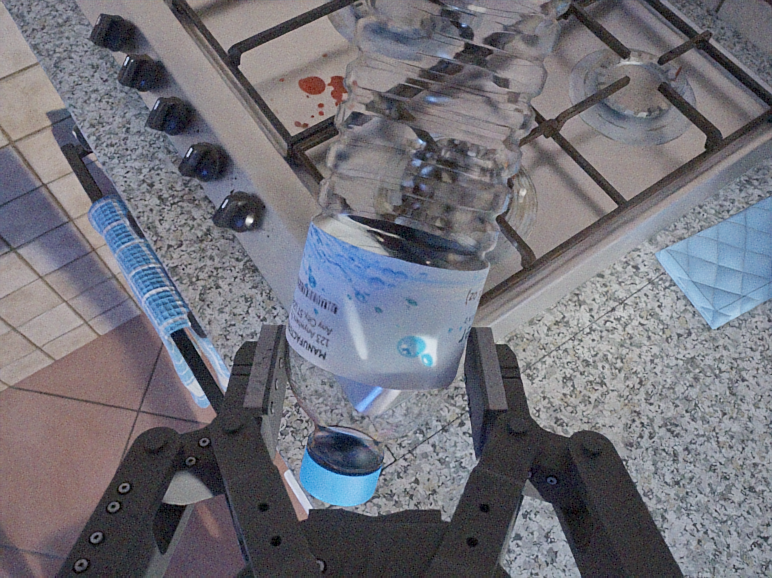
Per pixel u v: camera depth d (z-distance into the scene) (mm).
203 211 569
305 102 591
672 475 483
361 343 176
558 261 527
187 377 887
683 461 488
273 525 138
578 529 166
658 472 483
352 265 172
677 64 629
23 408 1359
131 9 621
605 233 538
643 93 597
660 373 518
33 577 1219
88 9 659
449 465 480
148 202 571
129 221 706
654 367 520
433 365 183
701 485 480
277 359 189
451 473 478
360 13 624
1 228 1029
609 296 547
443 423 494
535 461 165
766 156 611
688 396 510
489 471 152
